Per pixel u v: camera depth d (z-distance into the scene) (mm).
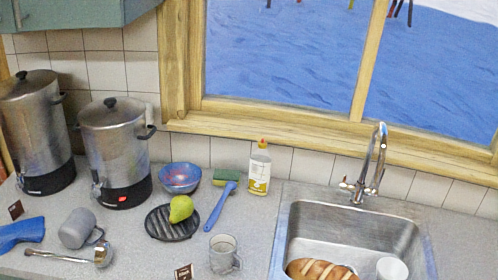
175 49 1151
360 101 1298
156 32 1107
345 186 1387
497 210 1442
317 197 1428
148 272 1137
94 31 1106
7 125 1082
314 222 1474
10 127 1087
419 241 1350
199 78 1302
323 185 1484
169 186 1304
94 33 1112
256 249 1235
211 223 1270
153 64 1191
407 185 1431
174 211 1220
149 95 1279
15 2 726
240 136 1334
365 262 1485
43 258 1132
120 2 777
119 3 777
